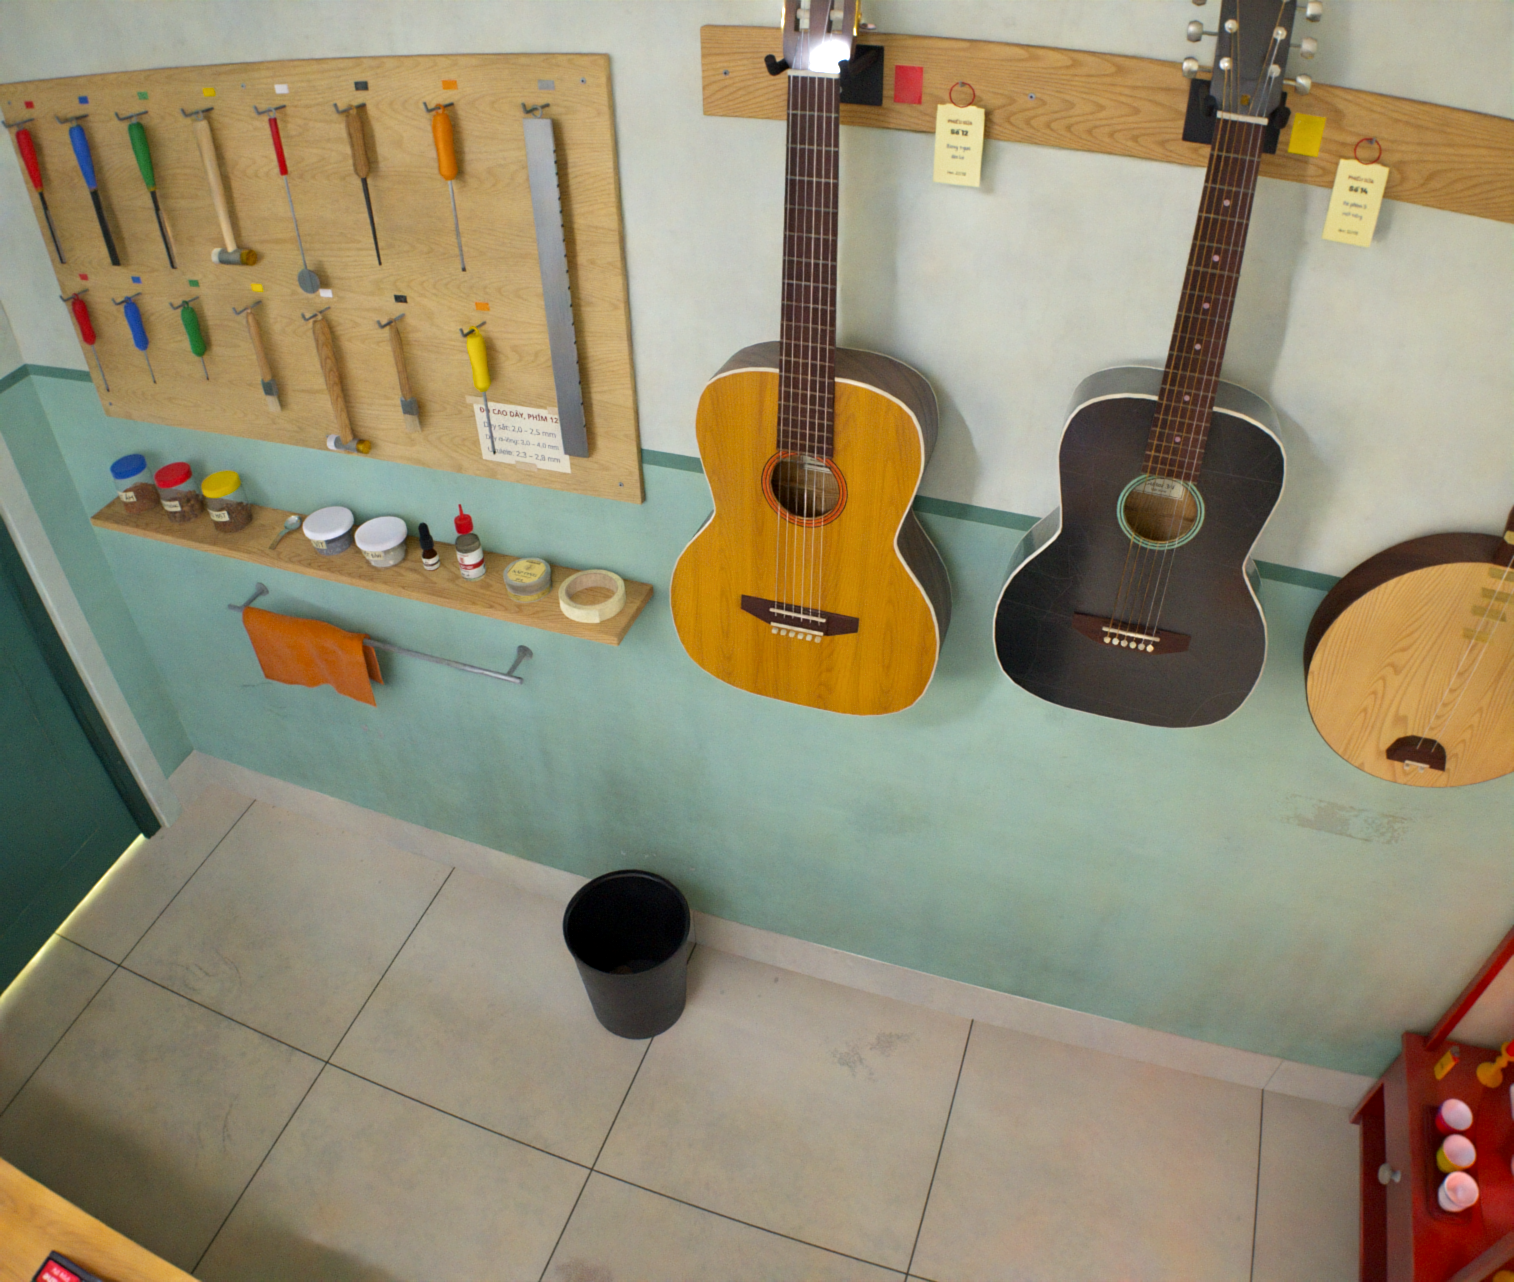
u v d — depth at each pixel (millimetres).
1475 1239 1405
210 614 2161
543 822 2185
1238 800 1528
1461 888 1476
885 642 1378
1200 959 1771
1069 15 985
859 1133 1929
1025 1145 1893
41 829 2184
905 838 1832
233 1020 2117
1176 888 1685
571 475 1566
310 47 1281
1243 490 1099
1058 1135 1903
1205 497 1120
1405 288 1023
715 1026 2114
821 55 991
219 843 2488
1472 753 1234
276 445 1770
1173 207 1067
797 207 1083
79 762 2265
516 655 1886
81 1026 2090
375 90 1275
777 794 1875
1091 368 1214
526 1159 1900
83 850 2311
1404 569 1131
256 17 1275
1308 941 1656
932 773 1713
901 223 1186
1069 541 1209
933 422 1248
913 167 1141
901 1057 2048
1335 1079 1850
